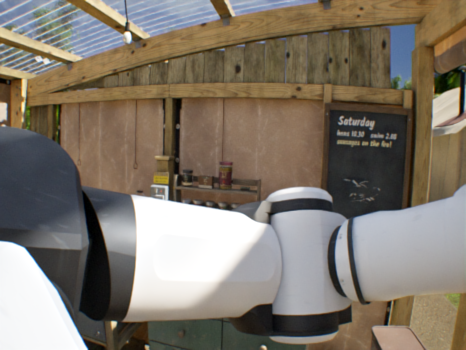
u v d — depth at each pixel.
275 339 0.272
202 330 1.325
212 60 1.680
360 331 1.654
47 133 2.027
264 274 0.261
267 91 1.614
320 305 0.259
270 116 1.675
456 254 0.174
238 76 1.655
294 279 0.268
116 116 1.899
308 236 0.275
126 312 0.201
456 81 20.278
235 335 1.289
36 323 0.068
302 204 0.283
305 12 1.527
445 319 2.472
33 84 1.994
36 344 0.064
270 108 1.670
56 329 0.074
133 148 1.888
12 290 0.067
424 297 2.914
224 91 1.668
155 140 1.848
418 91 1.382
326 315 0.259
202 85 1.694
